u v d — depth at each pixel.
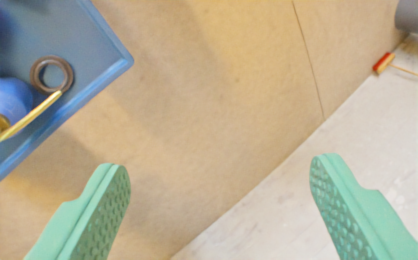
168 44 1.250
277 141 2.100
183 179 1.787
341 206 0.072
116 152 1.415
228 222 2.196
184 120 1.539
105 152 1.379
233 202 2.239
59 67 0.370
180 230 2.079
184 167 1.733
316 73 1.919
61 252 0.060
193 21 1.248
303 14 1.560
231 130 1.773
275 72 1.701
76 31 0.362
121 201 0.098
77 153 1.294
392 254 0.052
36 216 1.342
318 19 1.645
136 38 1.155
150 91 1.335
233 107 1.676
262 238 1.961
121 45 0.389
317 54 1.817
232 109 1.681
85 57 0.389
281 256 1.800
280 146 2.157
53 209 1.380
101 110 1.249
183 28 1.243
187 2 1.180
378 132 1.986
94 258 0.072
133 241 1.870
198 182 1.878
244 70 1.566
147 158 1.545
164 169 1.656
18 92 0.318
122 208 0.099
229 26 1.360
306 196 1.995
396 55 2.337
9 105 0.294
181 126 1.550
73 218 0.071
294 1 1.474
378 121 2.044
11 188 1.184
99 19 0.352
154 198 1.744
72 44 0.368
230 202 2.216
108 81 0.409
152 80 1.308
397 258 0.050
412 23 1.957
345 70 2.098
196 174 1.825
